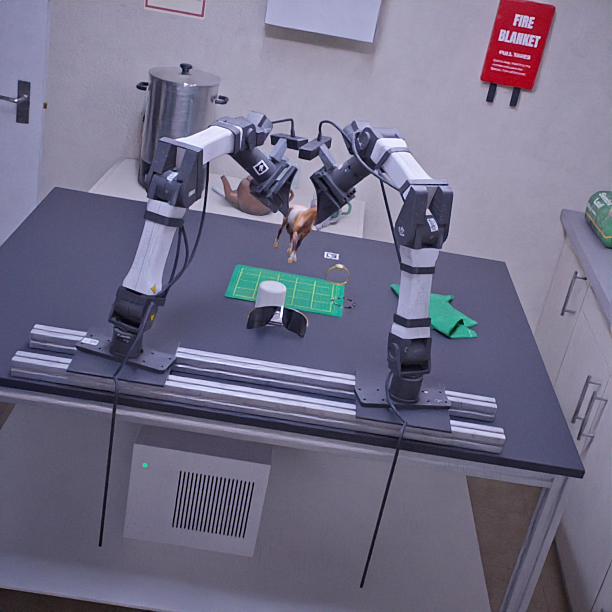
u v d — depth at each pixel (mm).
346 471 2920
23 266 2437
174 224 1956
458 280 2832
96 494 2627
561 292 3424
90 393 1961
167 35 3342
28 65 3199
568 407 3061
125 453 2819
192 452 2362
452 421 2011
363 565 2542
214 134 2019
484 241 3579
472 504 3268
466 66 3308
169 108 3110
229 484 2399
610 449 2597
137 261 1962
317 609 2365
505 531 3161
